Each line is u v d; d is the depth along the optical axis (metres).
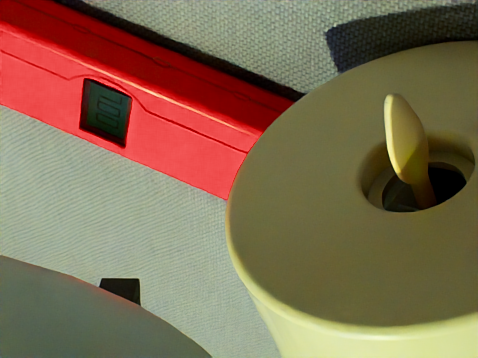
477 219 0.184
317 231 0.195
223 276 0.320
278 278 0.190
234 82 0.252
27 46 0.252
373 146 0.207
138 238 0.322
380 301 0.178
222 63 0.253
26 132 0.303
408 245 0.185
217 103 0.247
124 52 0.251
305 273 0.188
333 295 0.182
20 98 0.267
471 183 0.190
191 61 0.254
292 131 0.219
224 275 0.320
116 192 0.309
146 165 0.269
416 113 0.209
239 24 0.242
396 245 0.186
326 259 0.189
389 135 0.189
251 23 0.241
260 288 0.190
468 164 0.203
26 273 0.083
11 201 0.333
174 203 0.302
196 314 0.342
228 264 0.315
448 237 0.183
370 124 0.212
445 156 0.207
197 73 0.252
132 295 0.113
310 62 0.243
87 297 0.083
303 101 0.224
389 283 0.180
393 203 0.210
